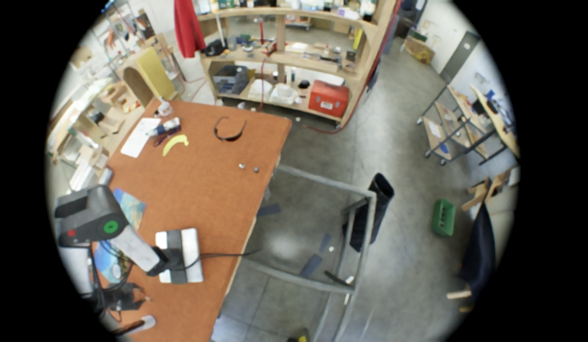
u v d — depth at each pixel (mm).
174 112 773
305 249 1232
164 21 5649
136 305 226
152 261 279
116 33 1383
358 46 3433
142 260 251
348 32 4214
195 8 844
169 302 350
